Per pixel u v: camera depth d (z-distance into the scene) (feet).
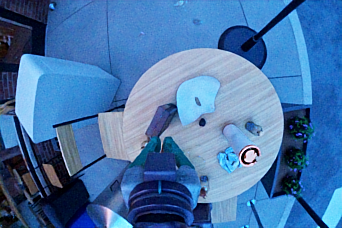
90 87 2.978
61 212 3.764
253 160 0.820
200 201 1.709
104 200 2.303
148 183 0.352
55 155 5.313
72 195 4.734
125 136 1.774
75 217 4.590
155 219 0.260
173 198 0.311
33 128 1.776
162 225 0.246
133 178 0.404
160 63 1.516
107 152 3.039
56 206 3.660
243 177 1.517
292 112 2.233
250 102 1.369
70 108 2.641
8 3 2.536
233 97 1.405
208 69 1.415
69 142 2.097
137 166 0.525
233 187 1.568
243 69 1.328
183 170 0.456
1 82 2.869
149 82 1.580
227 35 3.203
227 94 1.415
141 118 1.677
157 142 0.752
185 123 1.382
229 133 1.226
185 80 1.489
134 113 1.687
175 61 1.477
